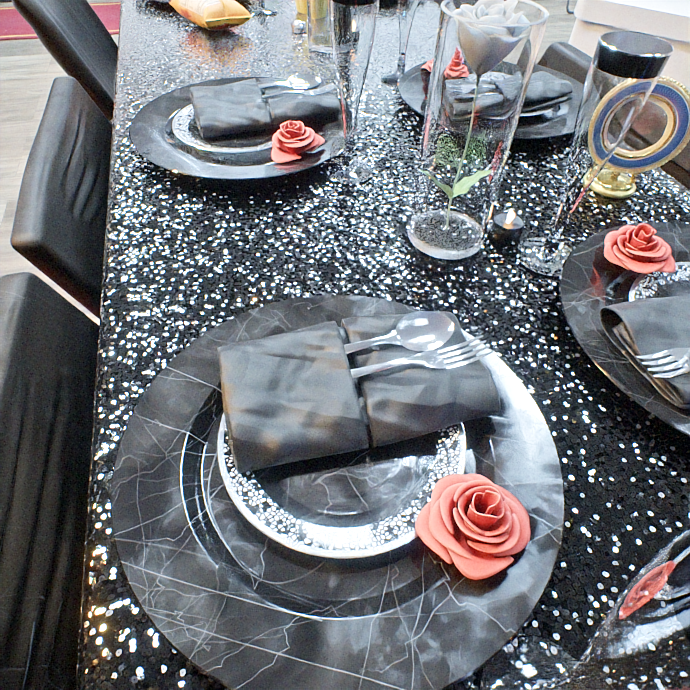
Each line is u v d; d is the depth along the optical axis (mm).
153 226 586
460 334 434
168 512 342
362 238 582
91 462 386
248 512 339
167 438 380
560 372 455
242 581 317
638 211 638
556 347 476
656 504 373
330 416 374
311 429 368
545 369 457
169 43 999
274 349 403
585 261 535
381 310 476
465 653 287
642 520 364
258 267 542
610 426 418
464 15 416
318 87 779
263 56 966
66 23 1202
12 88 2598
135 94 830
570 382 448
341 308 477
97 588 322
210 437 394
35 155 604
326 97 743
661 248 514
